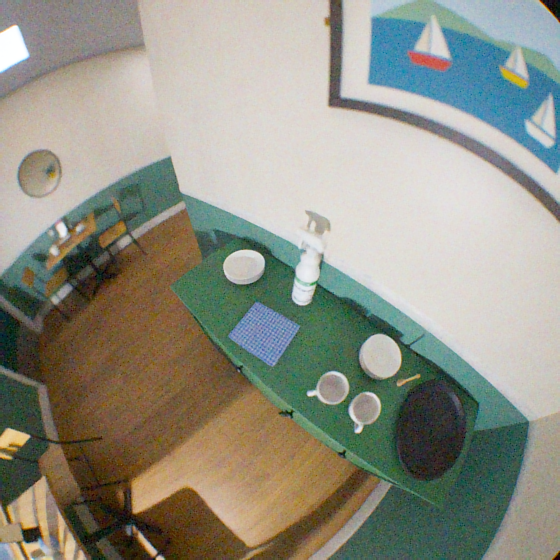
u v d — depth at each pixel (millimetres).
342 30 122
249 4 133
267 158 518
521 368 155
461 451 227
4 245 918
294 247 710
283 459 886
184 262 2034
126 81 1044
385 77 158
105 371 1275
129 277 1972
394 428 374
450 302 332
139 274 1985
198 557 385
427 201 270
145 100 1373
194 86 448
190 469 846
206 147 665
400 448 326
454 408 341
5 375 627
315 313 655
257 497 724
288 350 581
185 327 1540
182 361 1354
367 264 505
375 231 422
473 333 294
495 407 243
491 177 129
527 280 127
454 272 292
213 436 1004
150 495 680
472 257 237
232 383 1241
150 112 1529
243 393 1192
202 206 1034
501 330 212
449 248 279
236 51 273
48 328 1554
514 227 126
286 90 312
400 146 244
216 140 600
